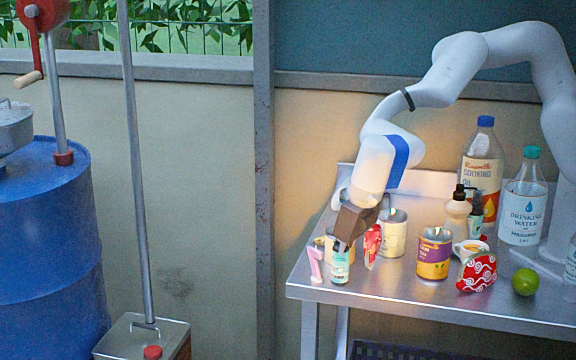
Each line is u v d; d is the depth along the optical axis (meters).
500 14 1.835
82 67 2.368
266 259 2.321
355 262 1.747
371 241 1.632
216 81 2.207
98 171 2.535
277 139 2.223
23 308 2.038
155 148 2.406
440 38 1.917
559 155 1.510
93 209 2.188
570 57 1.812
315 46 2.057
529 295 1.544
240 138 2.270
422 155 1.497
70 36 2.815
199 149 2.343
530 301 1.547
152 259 2.607
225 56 2.327
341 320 2.275
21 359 2.104
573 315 1.489
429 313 1.568
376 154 1.439
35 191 1.990
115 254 2.663
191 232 2.492
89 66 2.356
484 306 1.541
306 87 2.106
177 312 2.666
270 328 2.430
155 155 2.417
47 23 1.953
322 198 2.248
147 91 2.327
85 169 2.082
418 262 1.646
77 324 2.168
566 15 1.776
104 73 2.346
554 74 1.517
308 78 2.092
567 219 1.618
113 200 2.563
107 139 2.464
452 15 1.881
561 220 1.630
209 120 2.285
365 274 1.693
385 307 1.603
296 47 2.079
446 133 2.017
